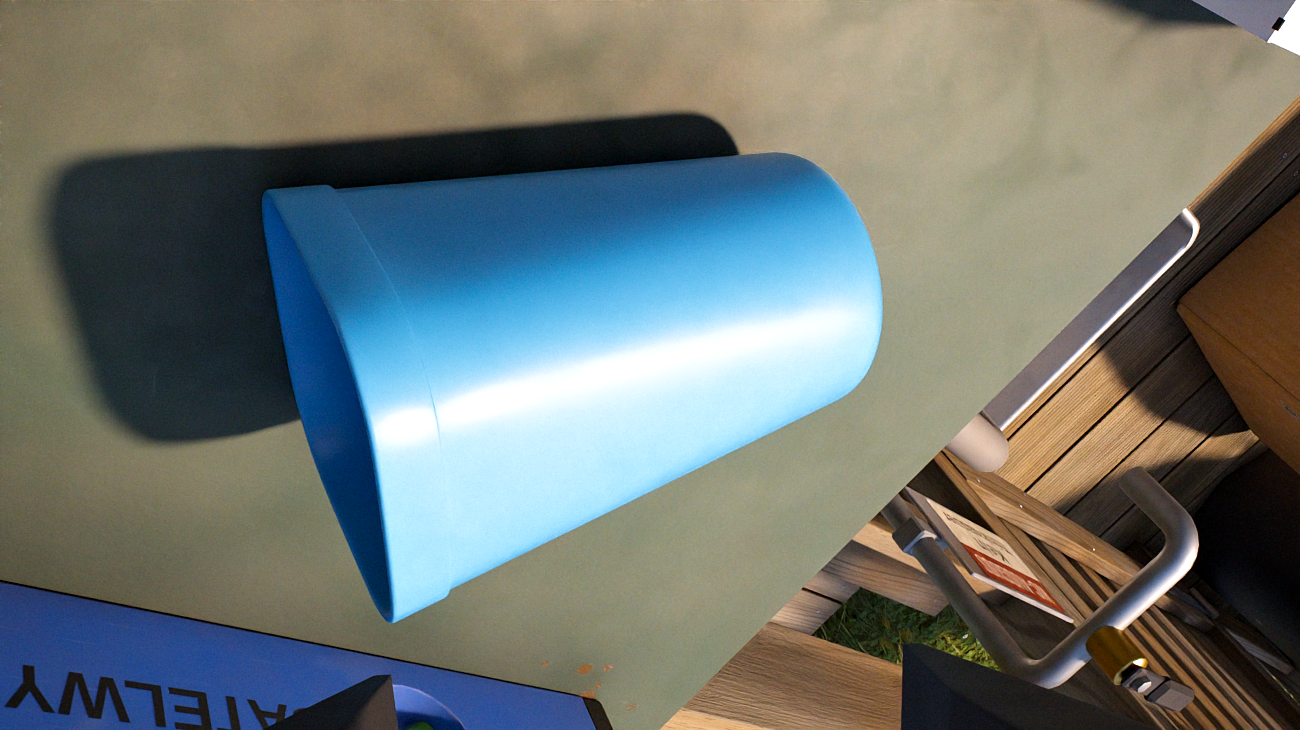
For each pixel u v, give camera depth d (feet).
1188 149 0.982
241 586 0.845
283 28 0.613
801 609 8.040
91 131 0.605
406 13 0.635
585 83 0.707
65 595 0.779
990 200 0.920
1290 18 0.622
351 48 0.634
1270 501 6.779
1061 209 0.962
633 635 1.086
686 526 1.017
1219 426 6.549
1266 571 6.731
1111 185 0.970
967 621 2.838
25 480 0.717
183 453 0.752
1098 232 1.001
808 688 2.102
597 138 0.735
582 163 0.741
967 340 1.019
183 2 0.585
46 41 0.570
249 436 0.766
